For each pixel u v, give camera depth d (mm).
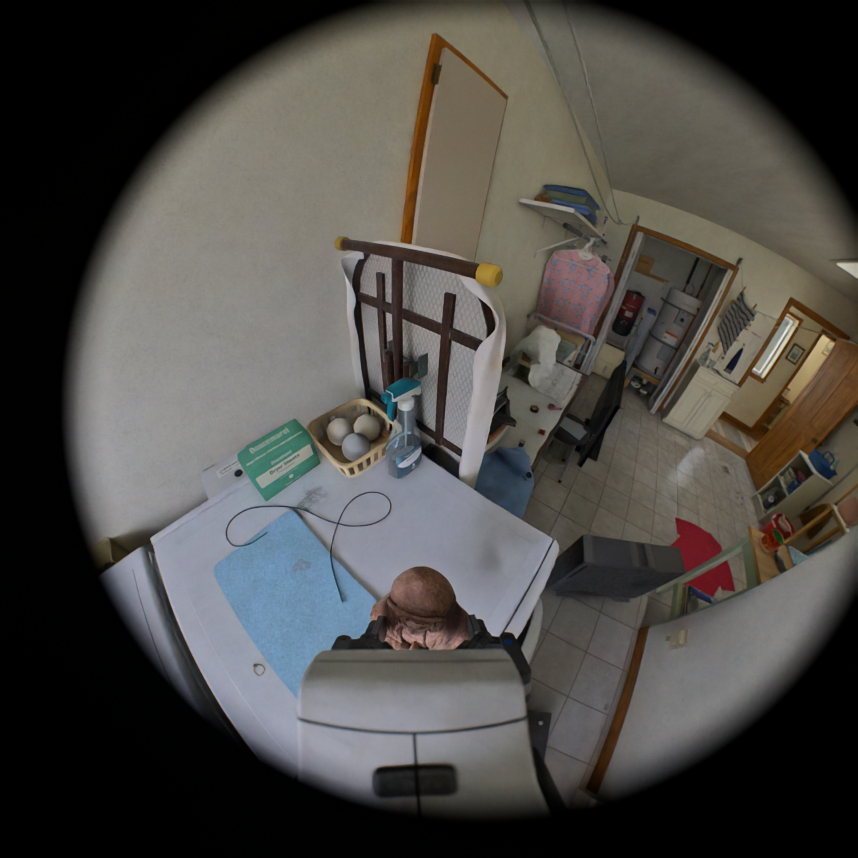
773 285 1755
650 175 1525
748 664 404
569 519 1661
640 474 2128
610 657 948
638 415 2957
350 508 518
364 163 478
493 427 1026
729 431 3193
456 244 893
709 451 2642
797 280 1563
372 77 334
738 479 2293
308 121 316
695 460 2441
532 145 930
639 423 2814
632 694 736
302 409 713
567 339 2800
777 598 469
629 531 1630
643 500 1884
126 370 257
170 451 382
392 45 298
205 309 364
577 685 835
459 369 543
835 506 995
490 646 158
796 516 1515
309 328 618
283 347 574
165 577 256
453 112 525
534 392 1453
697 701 456
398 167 557
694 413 2624
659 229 2238
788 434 1965
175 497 411
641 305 3235
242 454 429
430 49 353
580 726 672
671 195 1745
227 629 250
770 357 2862
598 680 852
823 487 1282
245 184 306
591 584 1107
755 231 1465
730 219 1555
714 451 2665
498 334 437
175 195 214
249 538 391
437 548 493
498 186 931
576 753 570
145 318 262
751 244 1729
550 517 1655
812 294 1506
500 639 160
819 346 2793
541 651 973
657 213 2163
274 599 321
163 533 308
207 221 287
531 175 1065
